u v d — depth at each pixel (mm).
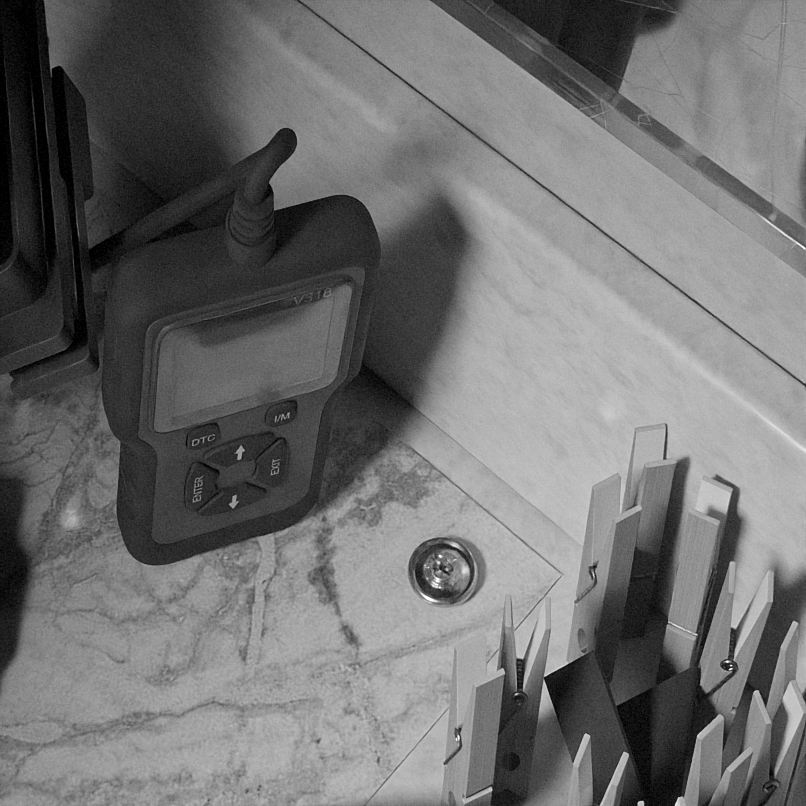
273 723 745
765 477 705
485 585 779
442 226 755
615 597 730
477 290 758
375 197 772
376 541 786
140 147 856
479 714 673
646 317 712
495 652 765
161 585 772
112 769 733
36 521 783
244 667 756
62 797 726
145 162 858
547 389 758
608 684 709
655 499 726
